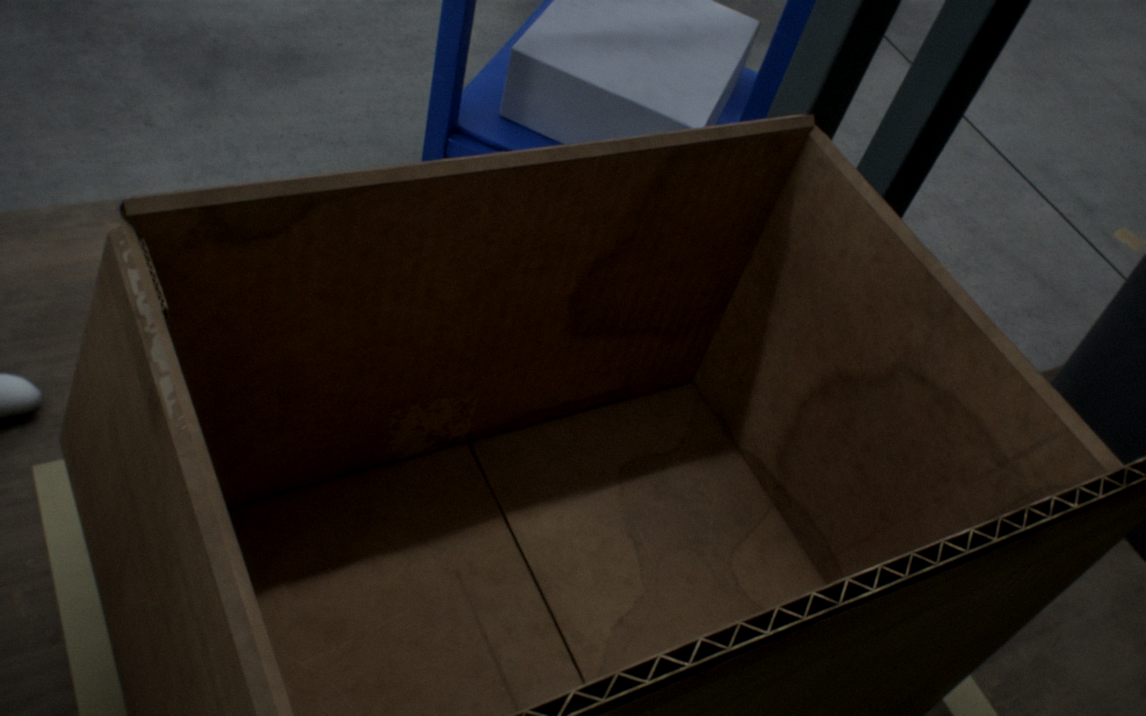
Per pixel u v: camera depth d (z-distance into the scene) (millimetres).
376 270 423
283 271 399
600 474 561
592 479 557
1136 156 2148
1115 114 2249
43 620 447
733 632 181
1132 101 2311
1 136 1397
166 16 1655
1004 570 307
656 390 613
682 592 525
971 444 445
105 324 350
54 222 593
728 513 565
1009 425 425
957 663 427
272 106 1576
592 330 531
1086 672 565
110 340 345
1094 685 561
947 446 458
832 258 496
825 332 513
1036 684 552
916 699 449
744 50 1397
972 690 539
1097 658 573
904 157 914
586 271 490
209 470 296
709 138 461
